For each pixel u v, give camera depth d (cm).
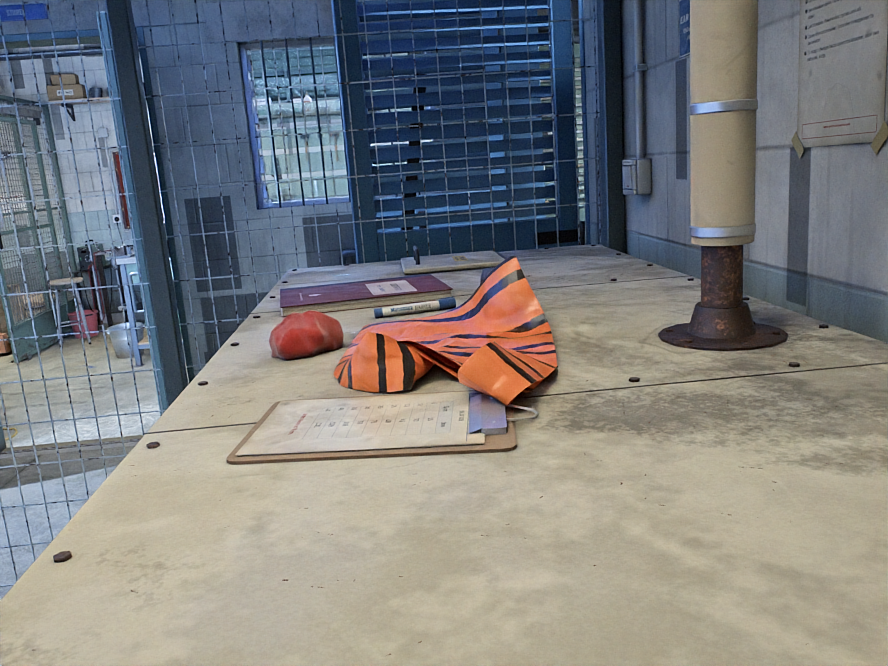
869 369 76.3
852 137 106.3
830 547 43.9
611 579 42.3
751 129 86.0
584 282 140.2
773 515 48.2
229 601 43.0
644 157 188.1
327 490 57.0
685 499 51.2
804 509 48.6
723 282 90.2
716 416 66.4
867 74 101.9
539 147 241.9
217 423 74.7
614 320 106.9
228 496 57.3
